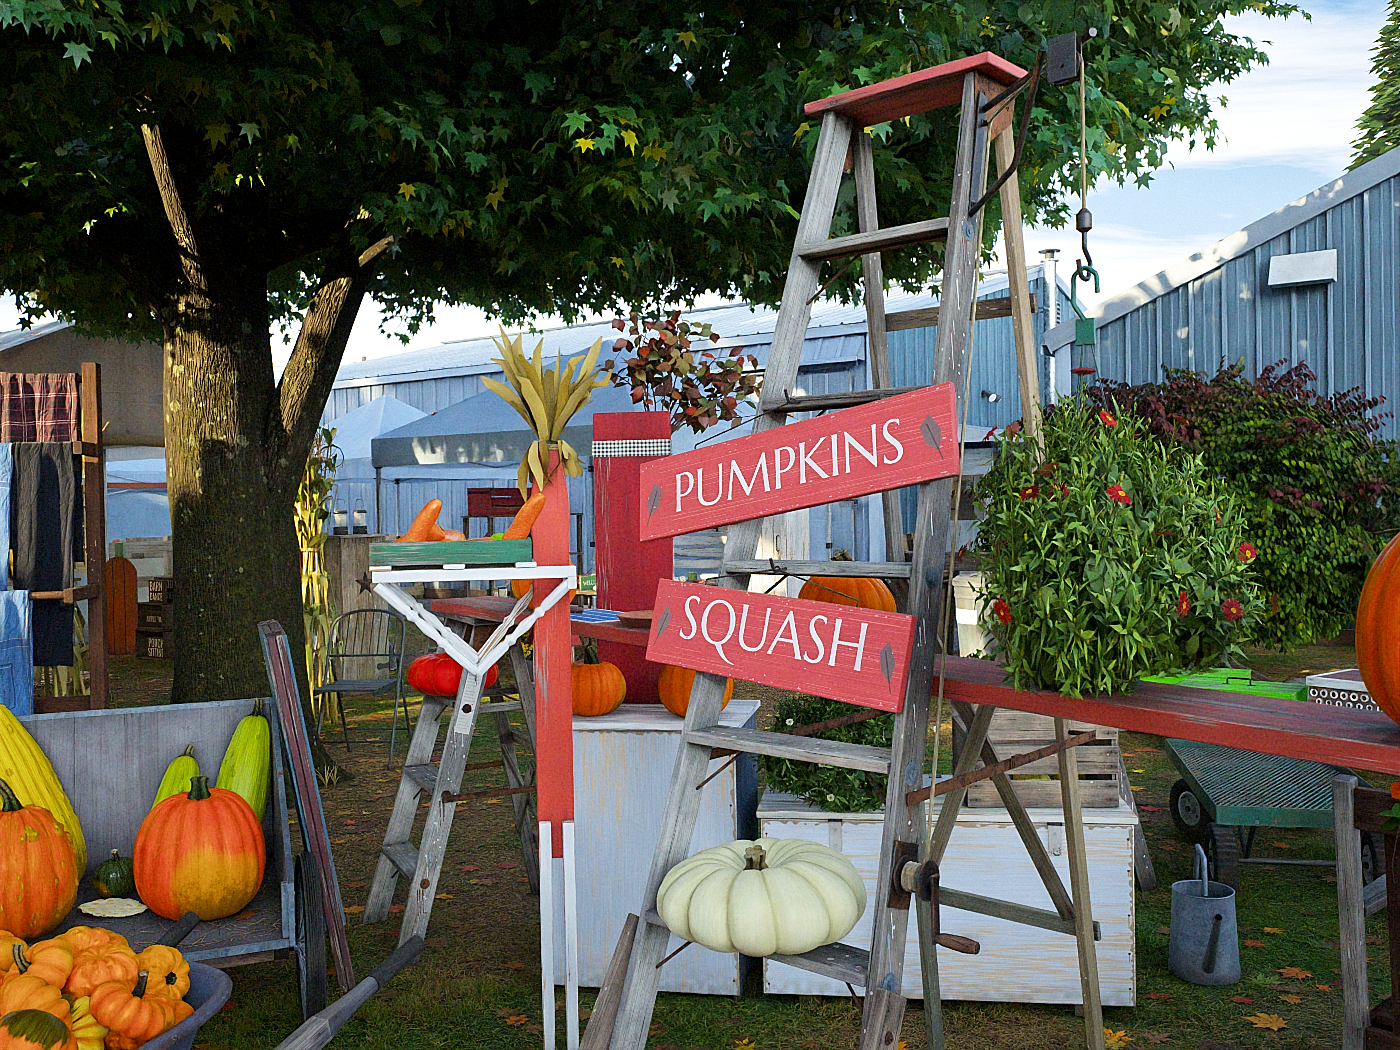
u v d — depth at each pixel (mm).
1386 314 10978
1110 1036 3216
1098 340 12426
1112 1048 3146
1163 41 7493
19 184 5869
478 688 3969
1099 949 3338
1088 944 2695
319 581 8106
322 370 6231
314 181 6892
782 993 3459
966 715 2783
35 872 3039
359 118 4219
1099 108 5081
